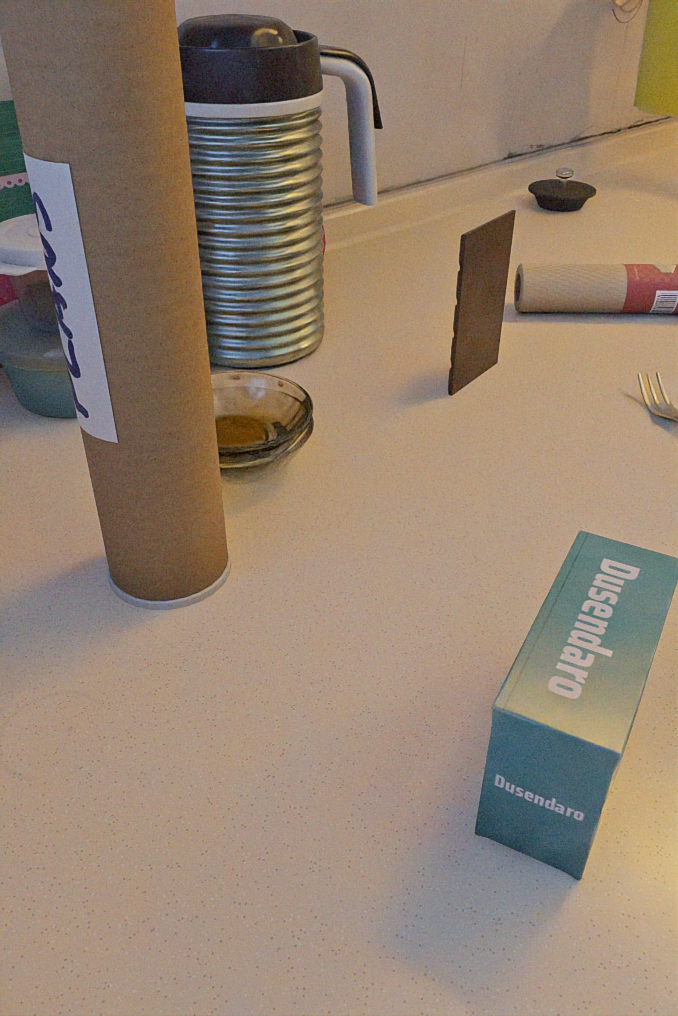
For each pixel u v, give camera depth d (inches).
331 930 11.94
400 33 33.94
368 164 25.44
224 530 17.78
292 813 13.46
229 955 11.65
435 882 12.53
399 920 12.06
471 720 15.01
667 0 39.09
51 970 11.48
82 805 13.57
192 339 14.63
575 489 20.92
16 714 15.08
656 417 23.86
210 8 28.18
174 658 16.20
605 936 11.88
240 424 21.57
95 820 13.35
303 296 25.51
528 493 20.77
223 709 15.19
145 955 11.64
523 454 22.24
